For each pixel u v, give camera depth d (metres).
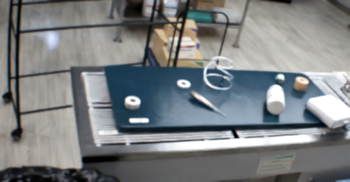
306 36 5.912
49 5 4.375
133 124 1.491
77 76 1.691
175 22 2.839
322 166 1.946
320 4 7.812
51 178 1.149
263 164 1.739
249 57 4.692
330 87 2.372
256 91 1.998
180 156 1.499
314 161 1.895
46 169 1.174
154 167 1.473
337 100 2.047
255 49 4.944
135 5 4.266
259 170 1.749
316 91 2.194
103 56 3.743
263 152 1.700
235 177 1.706
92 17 4.417
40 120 2.686
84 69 1.756
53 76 3.200
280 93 1.884
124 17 4.013
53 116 2.776
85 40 3.905
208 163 1.590
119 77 1.737
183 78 1.897
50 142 2.541
